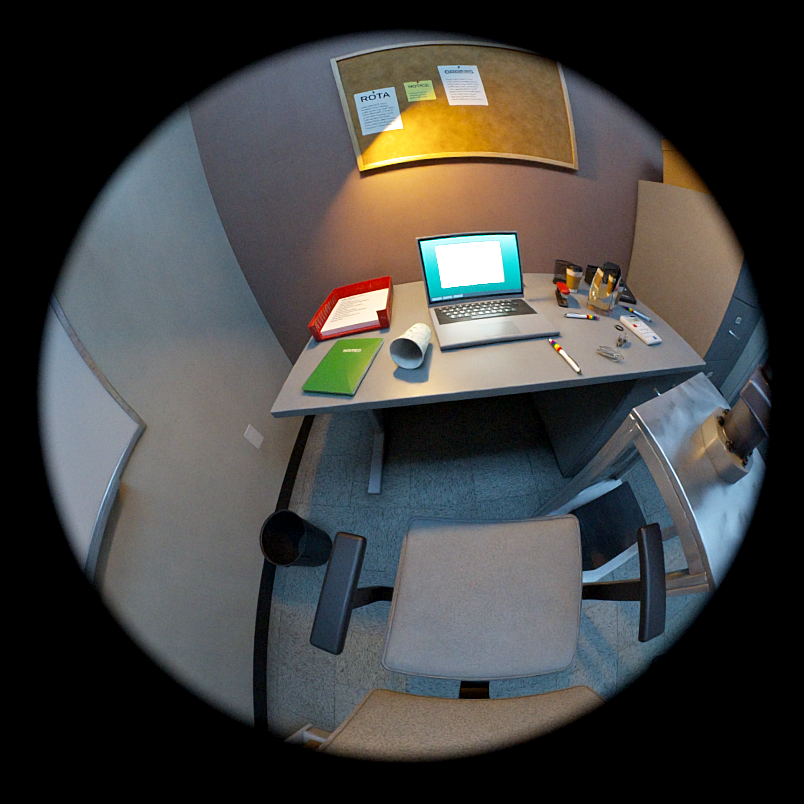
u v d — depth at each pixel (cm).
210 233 58.6
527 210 64.1
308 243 78.3
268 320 105.7
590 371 39.8
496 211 66.9
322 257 83.7
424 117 38.9
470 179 58.3
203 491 57.5
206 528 53.3
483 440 114.3
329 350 61.6
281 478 105.5
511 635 26.9
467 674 22.1
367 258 85.0
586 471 44.7
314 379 53.0
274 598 69.1
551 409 98.8
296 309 102.1
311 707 26.1
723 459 11.2
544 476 92.8
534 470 96.3
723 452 11.4
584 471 45.6
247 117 27.1
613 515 51.7
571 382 40.0
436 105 34.2
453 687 35.4
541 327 50.9
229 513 66.7
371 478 106.9
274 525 78.1
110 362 26.4
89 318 16.8
